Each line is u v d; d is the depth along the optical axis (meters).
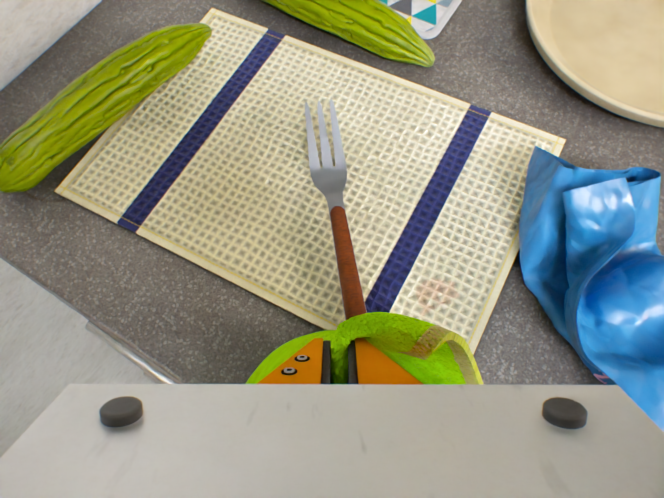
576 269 0.323
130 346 0.338
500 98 0.409
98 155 0.397
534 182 0.353
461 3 0.454
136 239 0.369
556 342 0.328
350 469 0.070
